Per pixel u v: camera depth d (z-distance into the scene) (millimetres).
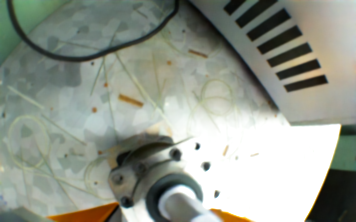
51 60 143
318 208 899
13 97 124
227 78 216
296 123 212
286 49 147
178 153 96
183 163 91
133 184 84
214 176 101
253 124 226
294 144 259
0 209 95
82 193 147
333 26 88
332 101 140
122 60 171
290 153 254
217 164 201
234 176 209
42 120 138
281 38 141
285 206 246
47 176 135
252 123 225
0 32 81
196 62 202
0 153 112
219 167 202
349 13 64
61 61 148
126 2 176
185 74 195
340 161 1145
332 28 90
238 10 152
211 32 214
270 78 194
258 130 228
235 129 214
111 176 81
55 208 133
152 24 186
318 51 119
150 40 184
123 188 82
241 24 164
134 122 172
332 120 155
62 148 144
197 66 202
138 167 90
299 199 263
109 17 168
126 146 167
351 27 72
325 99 147
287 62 158
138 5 181
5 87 119
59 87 146
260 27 150
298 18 111
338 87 123
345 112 132
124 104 170
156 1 190
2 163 111
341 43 92
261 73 199
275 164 238
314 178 286
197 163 98
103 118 161
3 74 117
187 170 92
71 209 140
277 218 238
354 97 111
